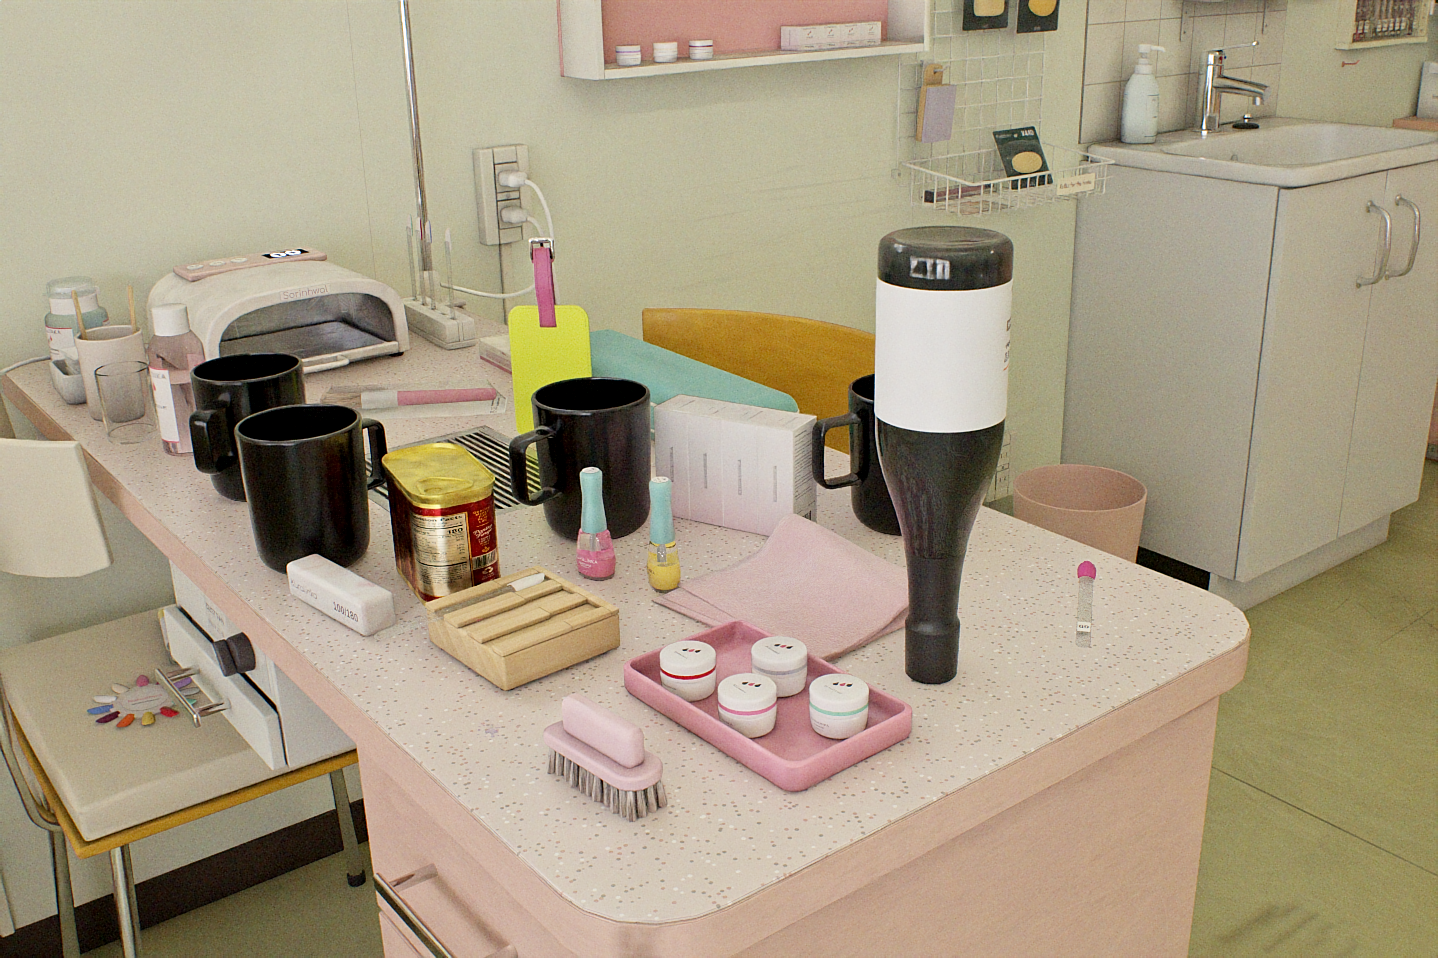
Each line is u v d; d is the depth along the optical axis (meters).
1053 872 0.848
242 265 1.501
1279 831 1.920
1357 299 2.396
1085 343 2.569
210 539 1.053
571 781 0.731
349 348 1.489
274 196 1.640
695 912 0.635
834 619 0.886
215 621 1.083
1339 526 2.574
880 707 0.783
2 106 1.442
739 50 1.972
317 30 1.618
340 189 1.687
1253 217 2.240
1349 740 2.130
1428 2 2.997
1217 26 2.614
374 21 1.656
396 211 1.737
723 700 0.760
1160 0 2.496
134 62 1.508
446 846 0.780
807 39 1.975
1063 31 2.374
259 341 1.525
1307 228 2.241
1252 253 2.257
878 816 0.702
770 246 2.113
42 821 1.287
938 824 0.721
